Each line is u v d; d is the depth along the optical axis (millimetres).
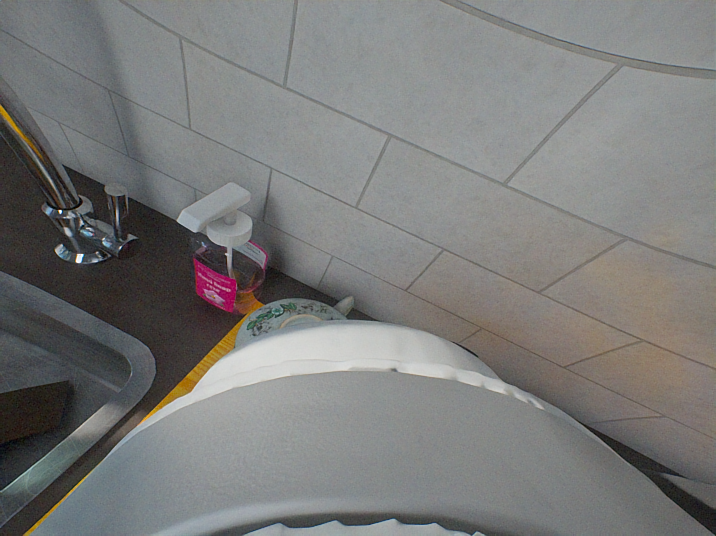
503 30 181
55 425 415
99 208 429
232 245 296
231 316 383
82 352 414
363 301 401
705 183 196
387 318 406
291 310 280
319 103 248
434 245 297
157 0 248
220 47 249
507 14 178
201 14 240
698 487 75
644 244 227
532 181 226
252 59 245
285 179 313
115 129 361
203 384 81
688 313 252
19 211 405
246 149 307
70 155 433
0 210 402
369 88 226
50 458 287
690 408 316
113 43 287
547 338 322
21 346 497
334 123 254
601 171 207
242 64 251
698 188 198
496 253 277
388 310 393
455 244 287
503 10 177
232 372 77
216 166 339
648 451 383
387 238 314
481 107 207
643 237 224
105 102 339
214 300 362
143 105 320
